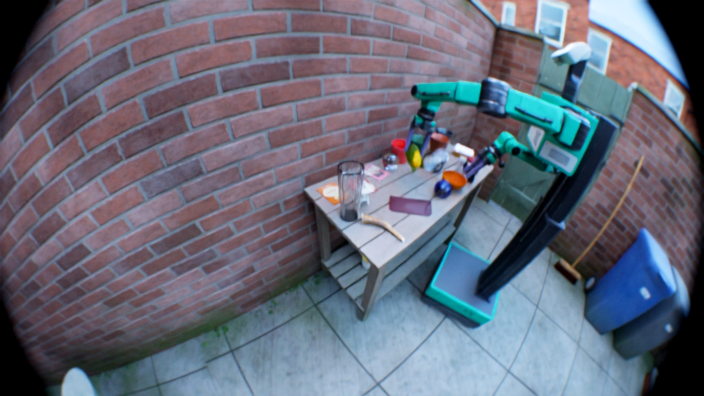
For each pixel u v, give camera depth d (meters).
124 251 0.430
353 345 0.969
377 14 0.560
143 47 0.238
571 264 1.192
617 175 0.660
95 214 0.314
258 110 0.551
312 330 1.029
